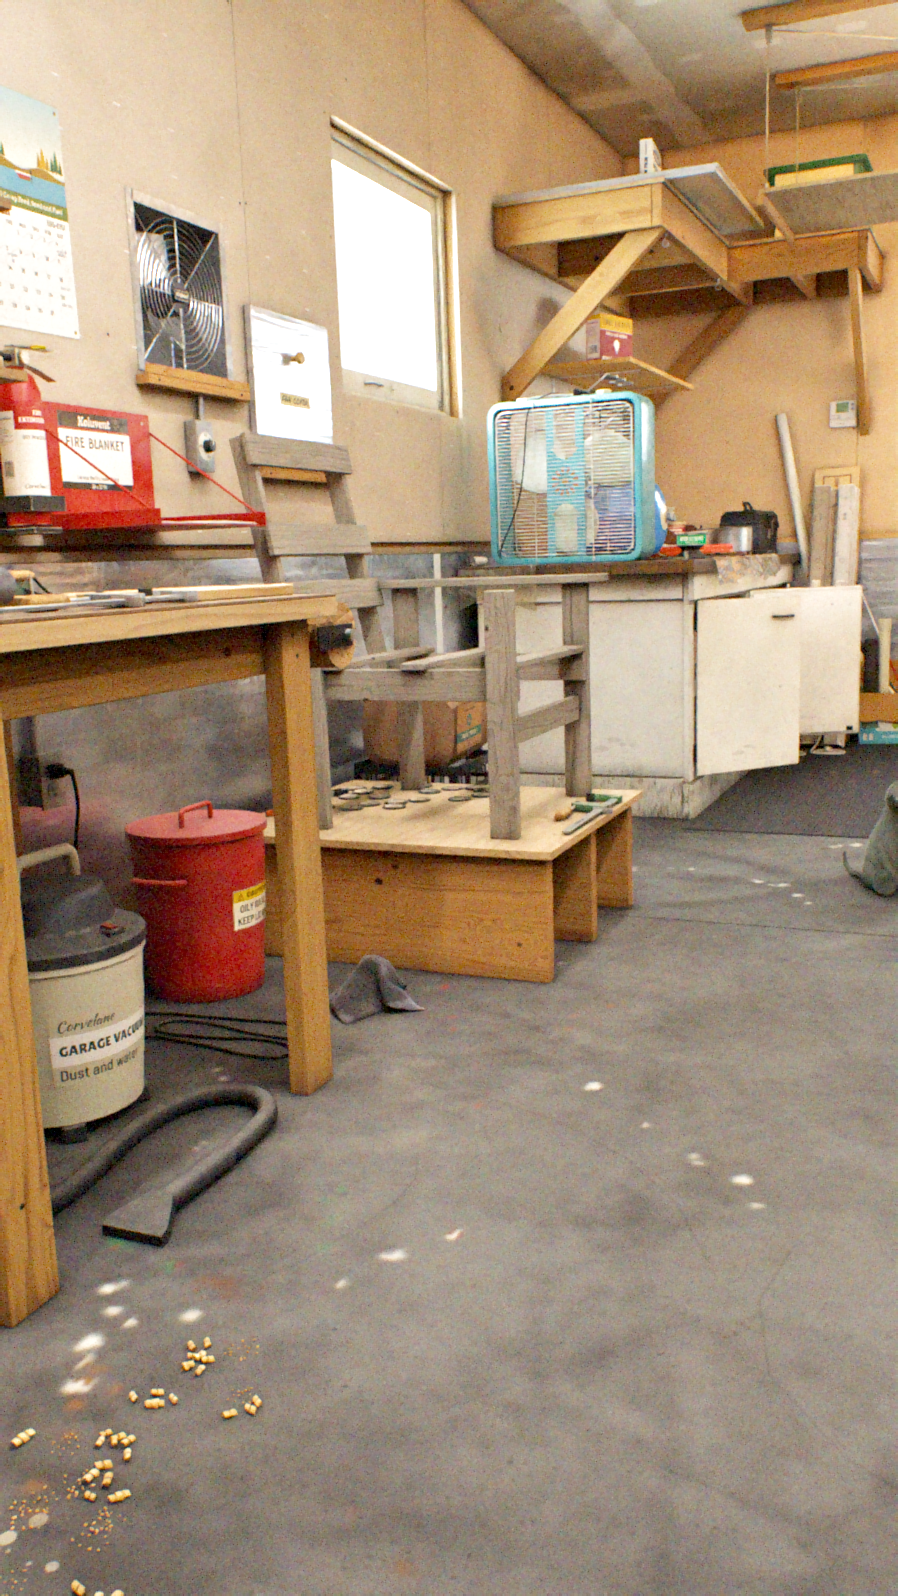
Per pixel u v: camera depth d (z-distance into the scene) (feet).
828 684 17.619
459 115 14.863
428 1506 4.164
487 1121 6.993
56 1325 5.247
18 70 8.433
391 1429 4.540
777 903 11.066
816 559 19.758
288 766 7.059
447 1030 8.371
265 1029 8.516
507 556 15.202
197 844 8.793
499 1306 5.260
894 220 17.255
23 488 8.197
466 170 15.110
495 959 9.342
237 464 9.852
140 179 9.624
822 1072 7.475
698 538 18.172
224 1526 4.111
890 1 14.899
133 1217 5.943
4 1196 5.156
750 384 20.643
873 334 19.795
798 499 20.401
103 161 9.235
